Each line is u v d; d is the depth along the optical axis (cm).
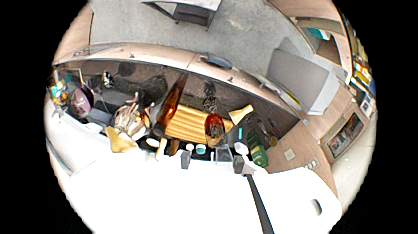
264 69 115.5
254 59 106.3
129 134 24.5
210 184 5.2
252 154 76.8
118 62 23.7
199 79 34.1
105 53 28.7
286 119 54.4
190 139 57.4
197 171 59.8
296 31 67.4
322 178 24.6
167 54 51.3
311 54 85.8
